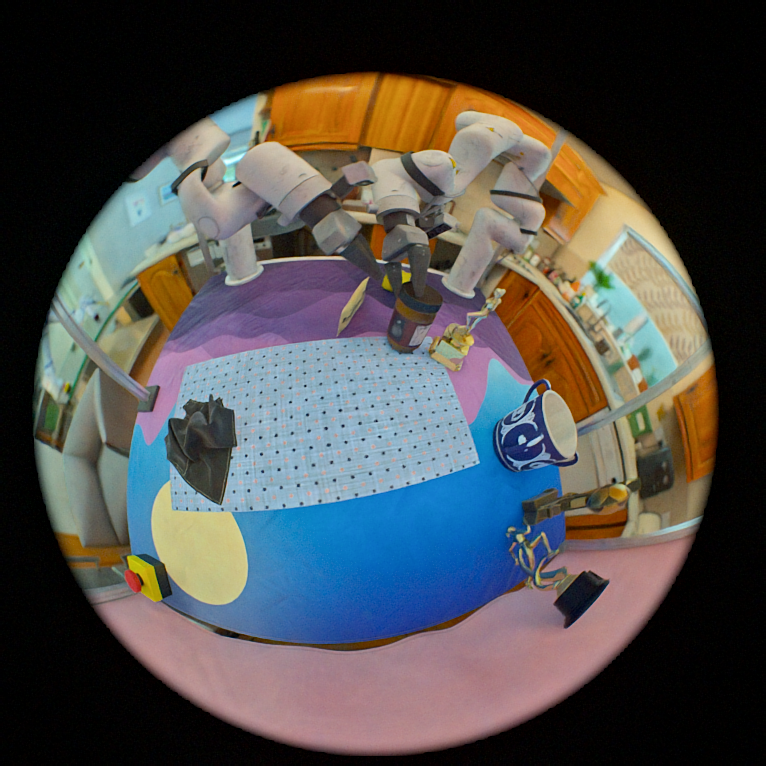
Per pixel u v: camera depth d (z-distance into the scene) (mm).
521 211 215
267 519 222
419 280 238
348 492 258
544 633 71
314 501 245
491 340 462
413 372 357
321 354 338
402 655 131
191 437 203
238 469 238
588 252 576
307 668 92
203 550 173
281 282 414
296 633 151
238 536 201
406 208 185
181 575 136
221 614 129
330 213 148
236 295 375
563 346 857
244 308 359
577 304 888
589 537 481
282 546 212
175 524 173
